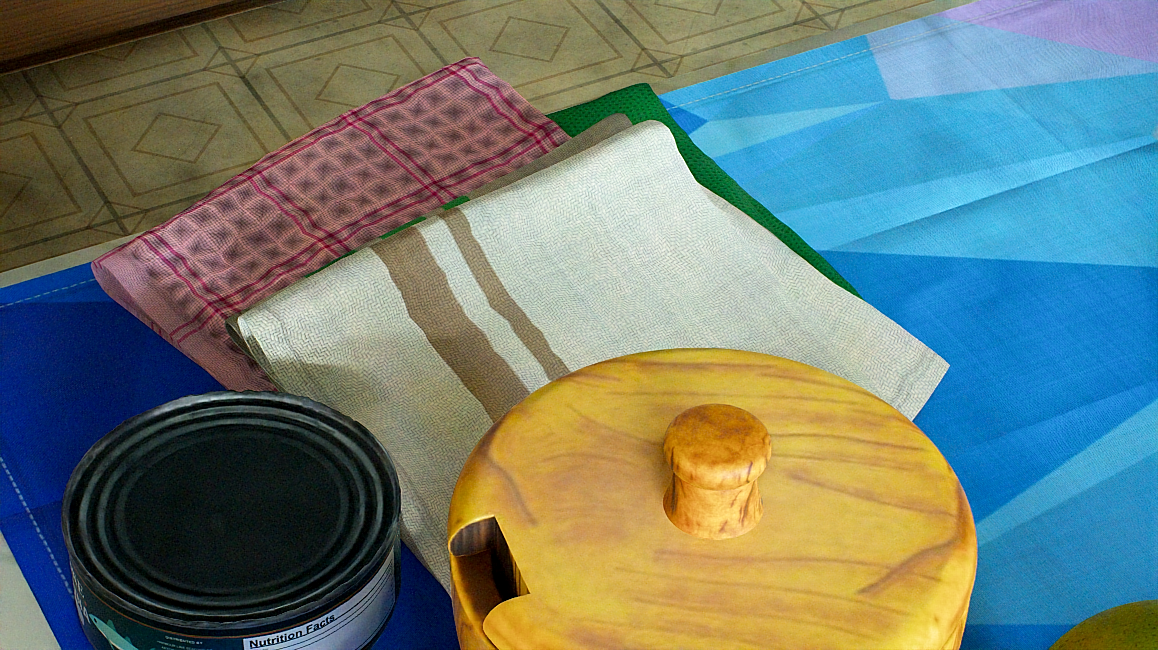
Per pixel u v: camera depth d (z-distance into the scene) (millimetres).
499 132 821
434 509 697
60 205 1960
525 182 762
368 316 733
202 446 691
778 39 2144
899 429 623
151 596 649
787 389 632
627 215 769
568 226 762
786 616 575
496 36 2141
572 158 771
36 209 1956
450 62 2111
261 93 2074
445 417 720
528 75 2099
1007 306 788
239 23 2148
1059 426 747
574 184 765
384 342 732
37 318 776
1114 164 843
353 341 730
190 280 773
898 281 796
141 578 654
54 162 2001
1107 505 723
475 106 827
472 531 599
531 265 754
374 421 715
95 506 672
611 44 2135
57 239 1930
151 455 687
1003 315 784
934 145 849
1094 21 905
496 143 819
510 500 602
